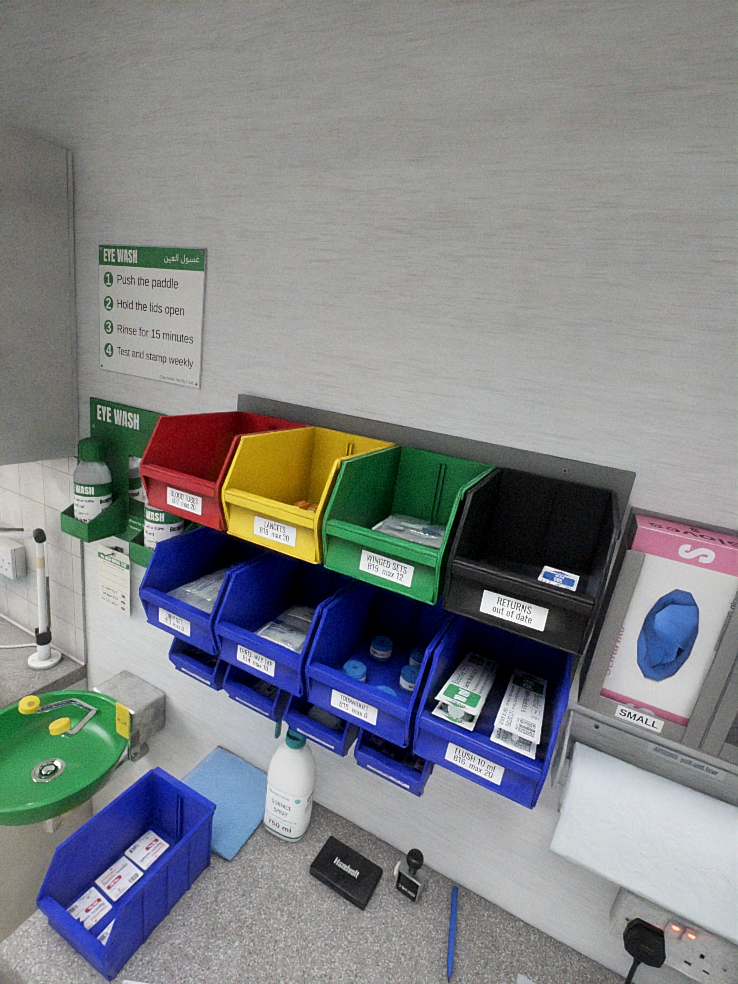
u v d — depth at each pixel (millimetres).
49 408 977
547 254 584
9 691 1087
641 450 580
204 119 760
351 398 740
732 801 605
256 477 636
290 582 789
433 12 586
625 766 613
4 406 901
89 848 724
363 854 852
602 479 587
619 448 590
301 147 697
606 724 659
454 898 791
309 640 589
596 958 739
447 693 541
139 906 652
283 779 822
